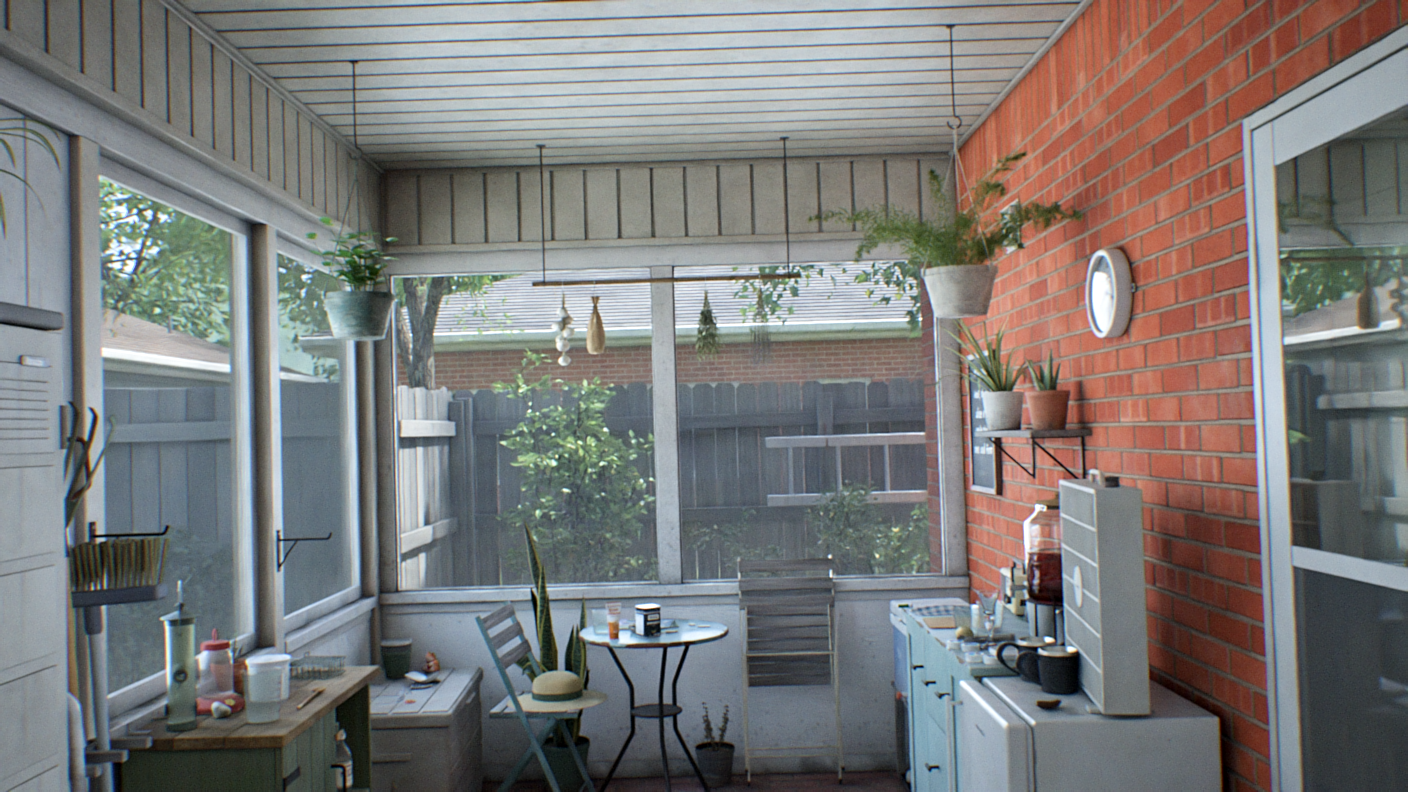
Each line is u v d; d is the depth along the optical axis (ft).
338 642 15.446
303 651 14.032
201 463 11.925
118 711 9.839
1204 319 8.860
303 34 11.443
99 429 9.331
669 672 17.154
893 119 15.290
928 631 12.106
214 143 11.388
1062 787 8.562
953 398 17.231
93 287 9.305
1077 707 8.983
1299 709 7.655
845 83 13.622
